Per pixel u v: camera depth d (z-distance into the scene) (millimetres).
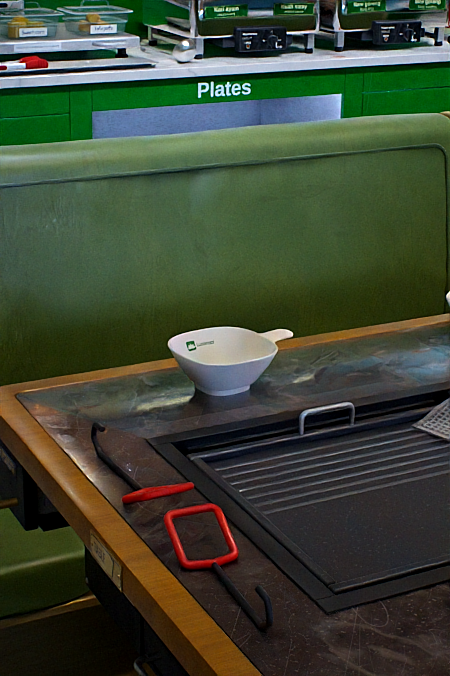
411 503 1273
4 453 1452
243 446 1370
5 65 3229
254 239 2322
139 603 1105
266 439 1388
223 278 2306
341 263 2412
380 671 981
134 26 3923
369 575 1124
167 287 2260
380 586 1092
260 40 3563
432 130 2458
